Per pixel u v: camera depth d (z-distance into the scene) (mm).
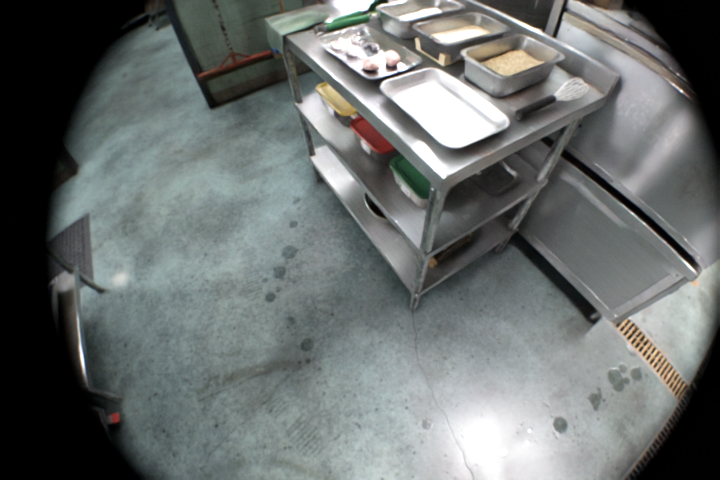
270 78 2228
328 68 765
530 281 1364
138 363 1141
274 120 2013
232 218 1555
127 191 1673
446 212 947
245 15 1800
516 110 638
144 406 1049
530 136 631
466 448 1007
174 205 1607
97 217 1566
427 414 1071
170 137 1943
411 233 903
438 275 1159
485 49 724
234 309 1285
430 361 1175
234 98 2176
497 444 1011
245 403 1081
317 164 1489
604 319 1259
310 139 1441
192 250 1447
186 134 1954
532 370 1151
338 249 1454
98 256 1422
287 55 1086
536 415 1060
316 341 1216
